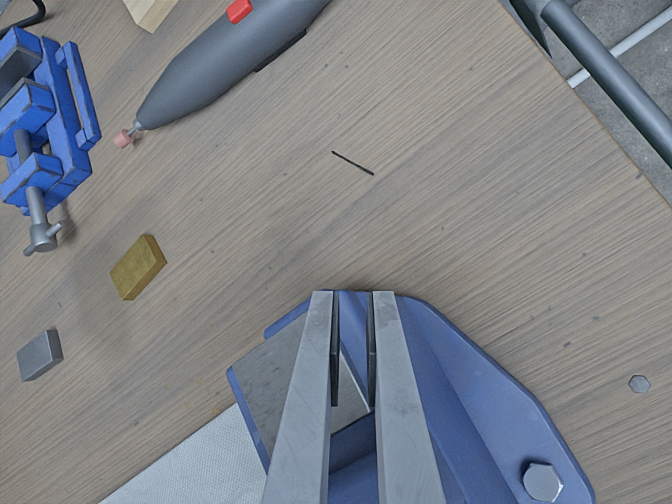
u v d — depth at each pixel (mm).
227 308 401
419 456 118
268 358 262
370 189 350
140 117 428
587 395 274
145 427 432
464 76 325
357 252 350
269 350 263
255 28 367
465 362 293
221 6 437
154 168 458
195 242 425
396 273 335
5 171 579
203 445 391
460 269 314
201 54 385
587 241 281
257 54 382
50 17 565
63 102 513
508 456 277
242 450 375
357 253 350
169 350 427
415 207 333
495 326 301
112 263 473
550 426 271
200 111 437
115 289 468
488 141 314
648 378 261
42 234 465
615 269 274
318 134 376
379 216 345
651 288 265
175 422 416
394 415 129
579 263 282
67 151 491
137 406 439
